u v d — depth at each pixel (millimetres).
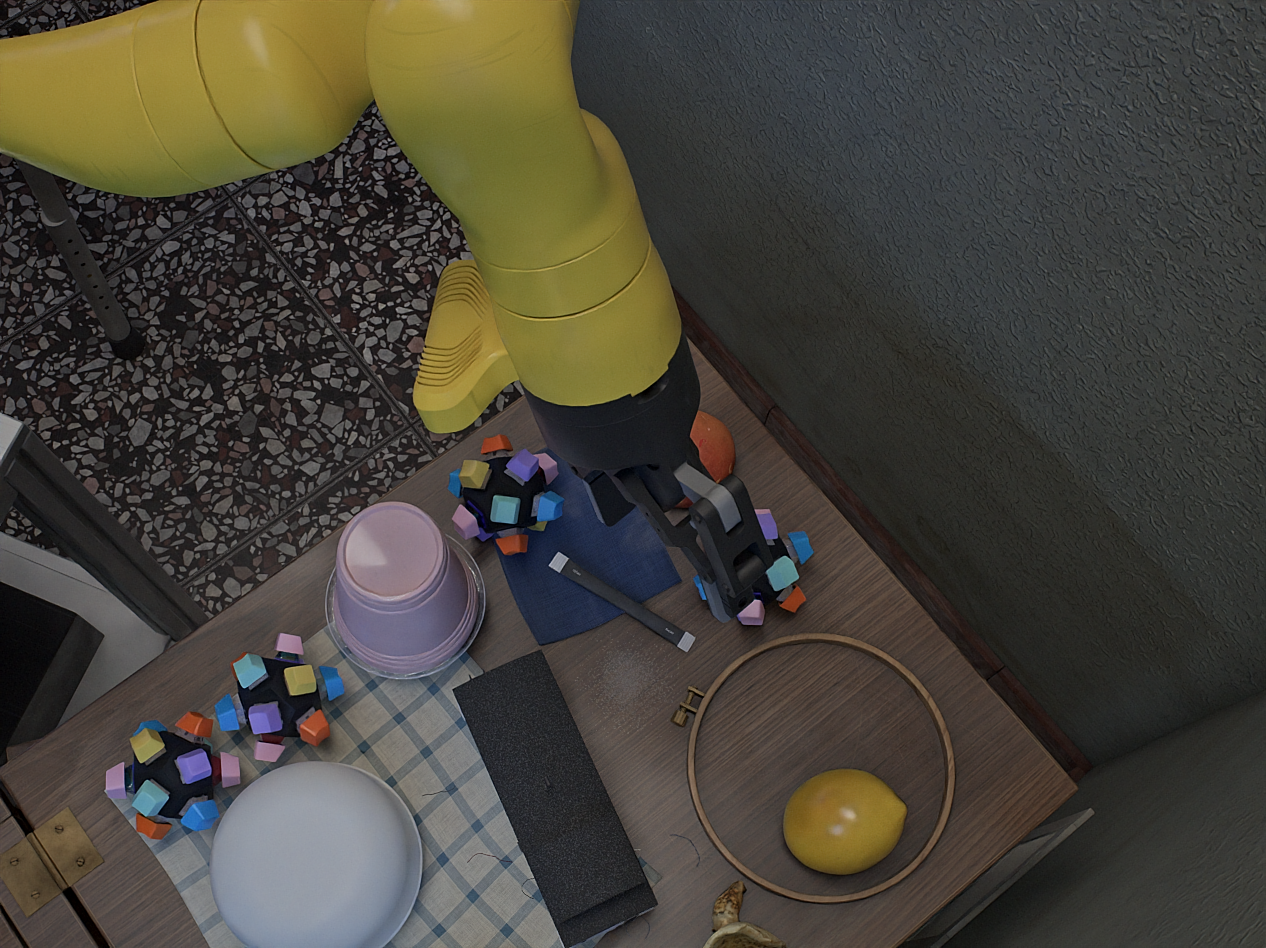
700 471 692
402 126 531
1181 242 1022
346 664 1051
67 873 1005
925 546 1736
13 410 1921
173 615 1600
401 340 1956
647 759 1033
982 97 1110
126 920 997
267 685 983
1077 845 1283
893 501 1733
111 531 1367
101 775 1026
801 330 1652
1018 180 1136
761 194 1525
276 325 1961
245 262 1989
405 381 1938
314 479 1895
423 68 506
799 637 1050
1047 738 1751
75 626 1590
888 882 998
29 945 991
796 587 1030
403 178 2031
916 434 1568
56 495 1253
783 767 1032
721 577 701
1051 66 1023
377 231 2005
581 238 586
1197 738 1326
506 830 1016
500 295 616
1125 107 986
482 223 578
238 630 1059
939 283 1333
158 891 1003
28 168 1538
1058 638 1585
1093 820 1346
